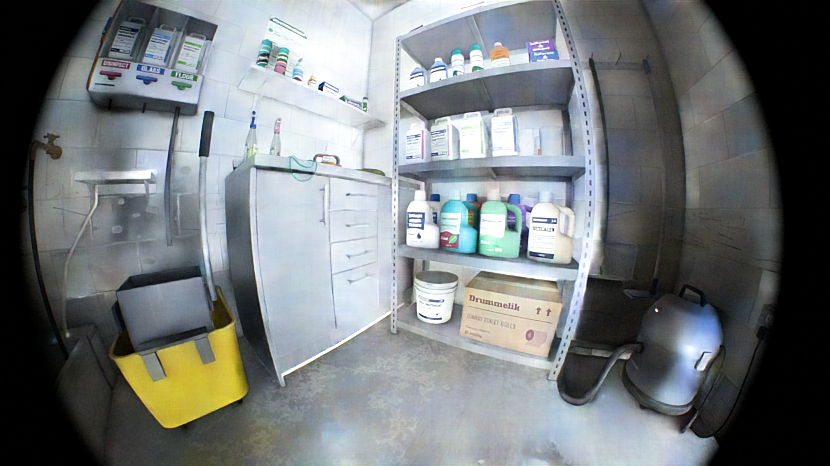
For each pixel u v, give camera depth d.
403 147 1.433
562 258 0.681
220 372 0.416
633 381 0.410
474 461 0.380
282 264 0.662
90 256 0.302
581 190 0.841
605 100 0.682
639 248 0.674
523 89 0.787
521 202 1.035
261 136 0.946
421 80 0.962
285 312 0.672
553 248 0.701
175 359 0.310
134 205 0.465
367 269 1.055
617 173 0.716
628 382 0.427
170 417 0.257
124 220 0.431
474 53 0.775
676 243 0.540
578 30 0.652
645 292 0.632
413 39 0.928
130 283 0.306
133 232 0.468
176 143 0.585
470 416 0.551
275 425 0.458
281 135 1.048
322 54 1.151
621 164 0.696
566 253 0.672
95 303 0.304
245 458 0.311
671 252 0.560
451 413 0.574
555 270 0.648
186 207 0.671
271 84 0.807
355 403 0.617
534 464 0.325
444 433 0.492
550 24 0.624
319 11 1.016
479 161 0.779
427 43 0.957
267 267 0.613
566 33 0.474
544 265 0.682
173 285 0.345
